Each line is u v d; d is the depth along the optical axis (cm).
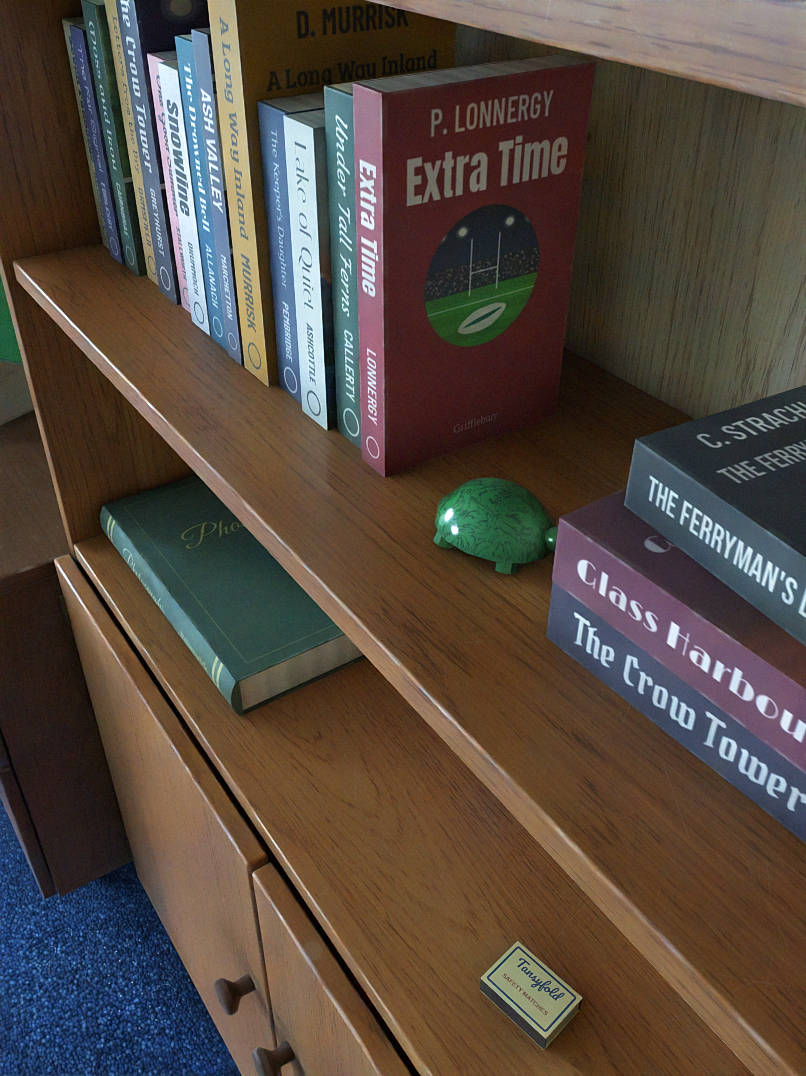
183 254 69.7
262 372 64.4
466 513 48.4
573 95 49.7
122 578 95.5
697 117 54.0
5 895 140.8
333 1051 68.5
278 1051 81.1
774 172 51.1
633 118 57.7
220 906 87.1
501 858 70.1
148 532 94.7
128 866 144.9
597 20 22.2
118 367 66.6
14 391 126.5
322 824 72.4
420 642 44.7
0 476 117.2
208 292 68.0
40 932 136.2
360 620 45.9
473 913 66.6
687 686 38.3
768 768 36.2
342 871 69.2
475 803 74.0
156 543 93.3
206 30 55.9
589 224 63.6
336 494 54.3
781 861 35.4
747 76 19.6
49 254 83.5
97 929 136.6
